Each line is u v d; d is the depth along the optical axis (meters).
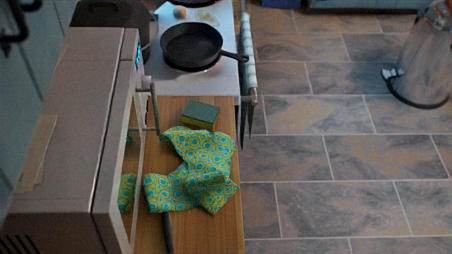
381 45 2.890
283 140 2.307
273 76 2.642
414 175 2.187
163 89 1.258
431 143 2.333
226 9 1.542
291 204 2.046
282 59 2.753
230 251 0.922
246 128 2.353
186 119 1.150
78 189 0.690
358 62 2.763
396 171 2.199
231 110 1.198
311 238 1.935
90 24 1.205
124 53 0.920
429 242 1.943
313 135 2.338
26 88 0.533
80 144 0.750
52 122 0.776
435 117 2.464
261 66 2.700
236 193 1.019
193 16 1.506
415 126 2.412
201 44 1.376
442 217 2.031
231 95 1.255
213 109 1.158
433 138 2.358
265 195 2.074
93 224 0.694
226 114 1.187
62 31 0.678
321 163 2.214
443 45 2.190
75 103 0.814
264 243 1.908
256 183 2.117
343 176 2.166
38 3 0.499
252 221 1.978
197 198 0.993
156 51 1.372
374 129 2.387
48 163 0.721
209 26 1.392
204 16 1.507
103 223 0.690
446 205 2.076
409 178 2.173
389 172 2.193
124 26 1.212
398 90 2.540
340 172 2.181
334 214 2.019
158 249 0.919
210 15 1.514
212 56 1.289
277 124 2.381
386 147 2.302
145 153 1.087
